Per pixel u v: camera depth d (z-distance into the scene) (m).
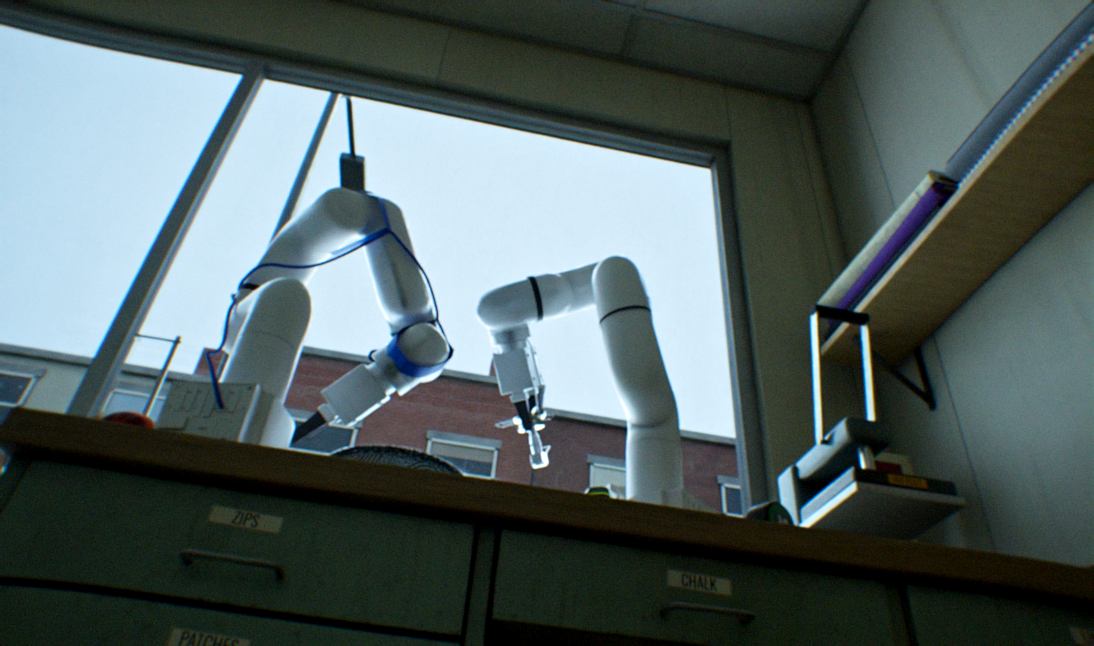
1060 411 1.289
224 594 0.702
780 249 2.115
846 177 2.231
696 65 2.492
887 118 2.046
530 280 1.269
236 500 0.756
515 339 1.324
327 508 0.770
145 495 0.741
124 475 0.748
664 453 1.049
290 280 0.976
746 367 1.883
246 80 2.152
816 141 2.461
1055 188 1.322
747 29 2.381
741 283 2.055
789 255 2.108
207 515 0.742
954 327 1.617
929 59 1.881
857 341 1.711
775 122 2.479
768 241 2.125
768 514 0.922
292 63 2.235
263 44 2.210
